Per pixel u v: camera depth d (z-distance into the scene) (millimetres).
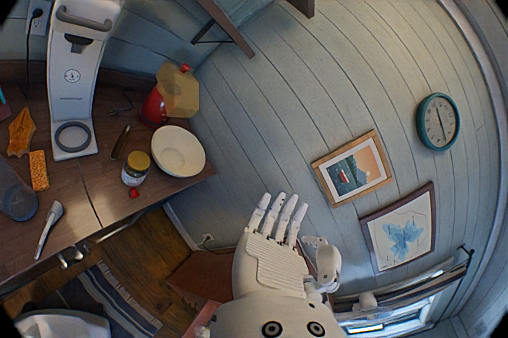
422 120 302
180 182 522
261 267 88
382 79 361
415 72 283
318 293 75
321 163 529
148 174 413
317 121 514
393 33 268
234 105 629
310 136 540
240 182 726
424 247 377
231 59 569
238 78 585
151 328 437
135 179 308
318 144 536
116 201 281
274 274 84
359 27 323
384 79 357
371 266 547
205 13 356
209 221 918
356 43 355
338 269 88
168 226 1082
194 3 290
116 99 377
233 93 615
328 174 532
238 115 635
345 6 306
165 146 511
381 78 361
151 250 837
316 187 583
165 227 1052
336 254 99
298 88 505
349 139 481
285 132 576
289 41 455
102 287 387
